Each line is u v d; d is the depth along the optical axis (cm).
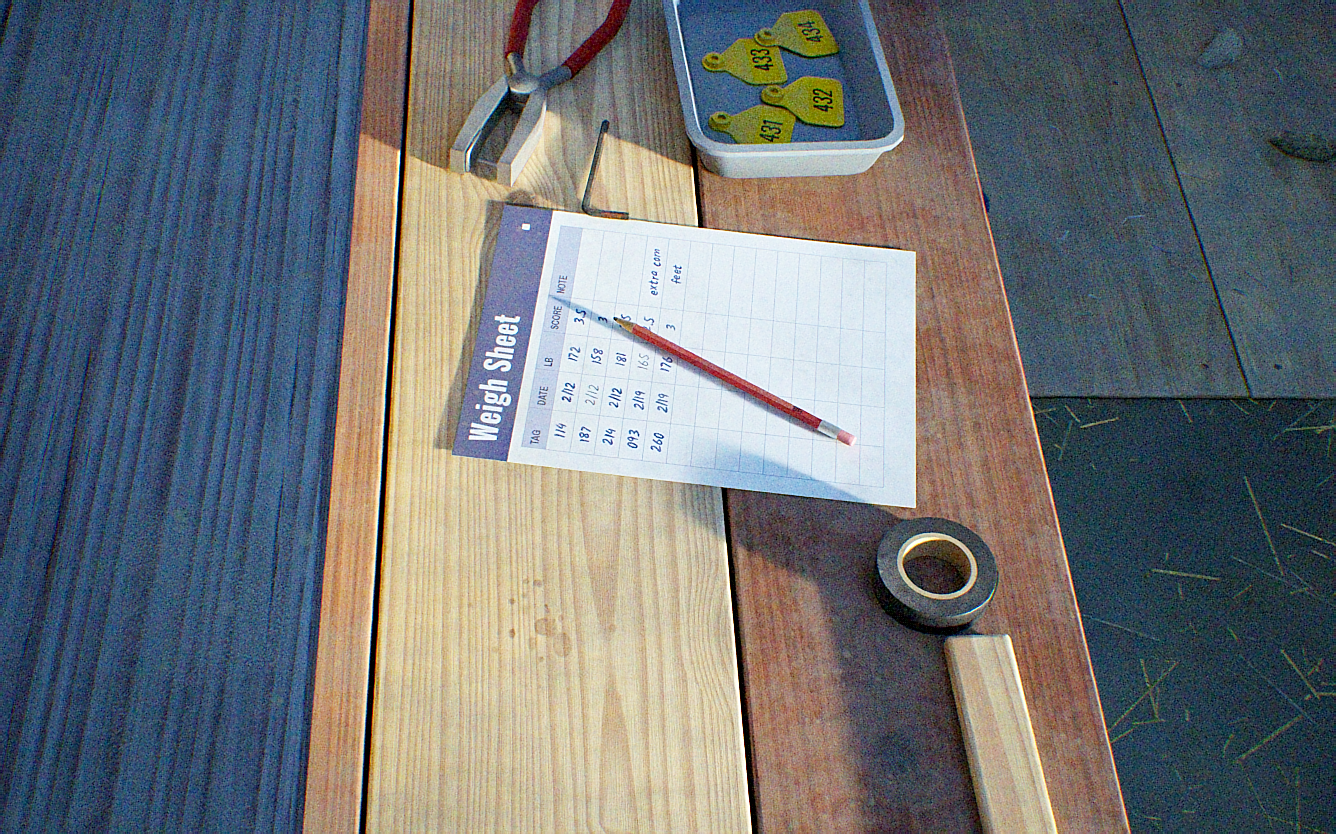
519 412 110.6
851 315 118.0
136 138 51.4
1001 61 277.4
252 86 53.1
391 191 122.1
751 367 114.5
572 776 95.3
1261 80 279.4
